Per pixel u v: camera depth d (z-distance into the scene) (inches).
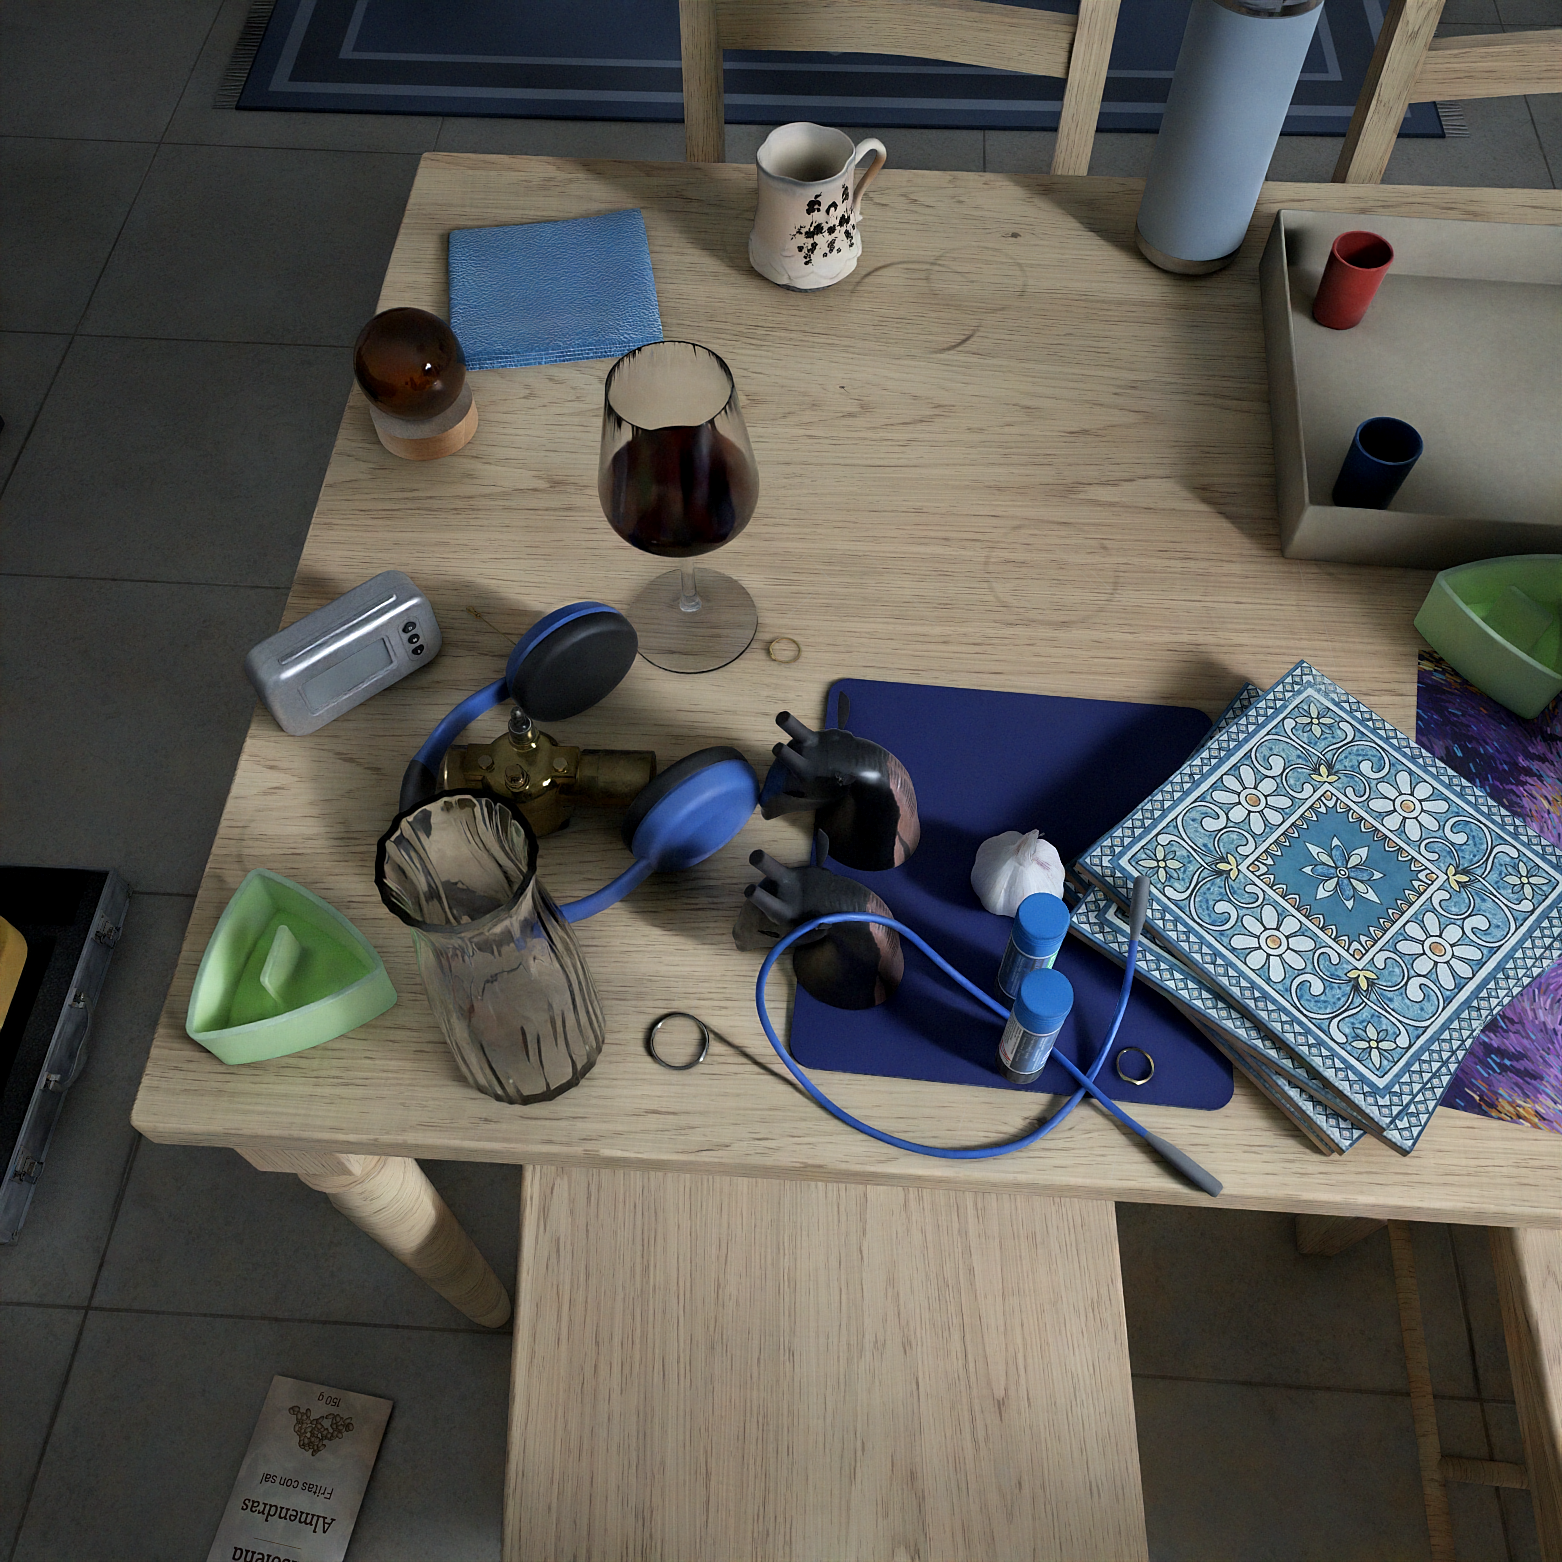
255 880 29.98
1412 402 39.06
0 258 86.62
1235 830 30.67
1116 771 33.02
